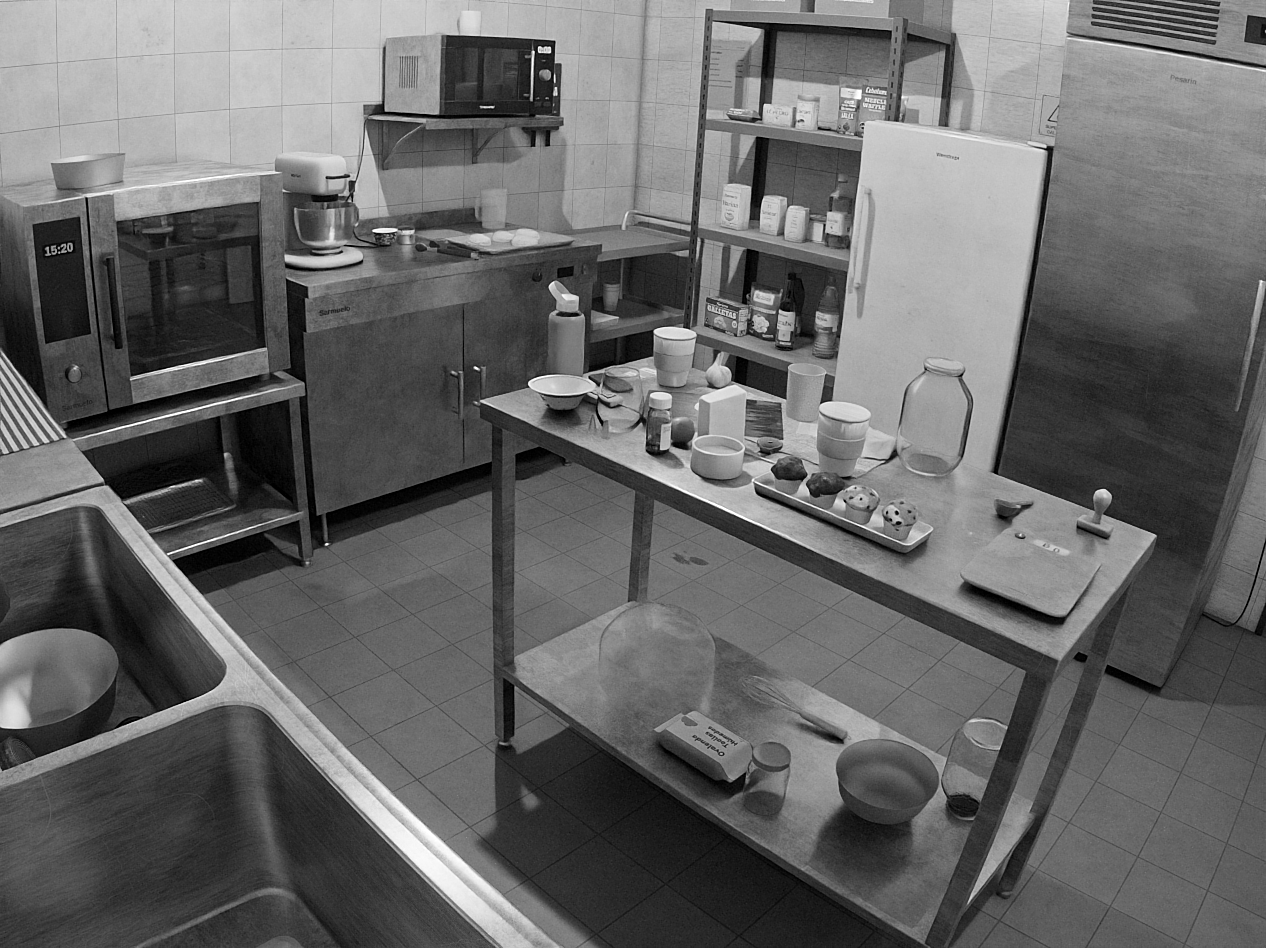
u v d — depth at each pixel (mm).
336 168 2758
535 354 3428
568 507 3447
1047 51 2833
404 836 778
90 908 850
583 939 1689
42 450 1474
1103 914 1710
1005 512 1480
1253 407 2090
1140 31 2025
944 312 2701
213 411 2505
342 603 2753
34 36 2311
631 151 4269
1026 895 1784
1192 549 2276
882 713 2399
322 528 3047
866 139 2730
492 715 2325
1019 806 1714
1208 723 2318
